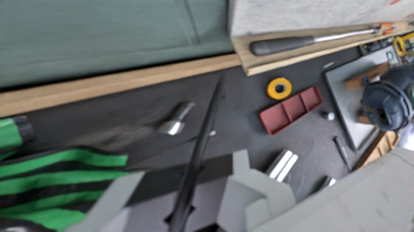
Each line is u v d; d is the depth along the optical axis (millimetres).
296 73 504
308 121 498
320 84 566
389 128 448
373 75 679
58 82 207
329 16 310
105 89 227
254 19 206
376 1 328
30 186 193
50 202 191
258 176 54
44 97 185
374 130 719
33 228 165
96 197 212
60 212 184
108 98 248
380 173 61
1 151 182
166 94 293
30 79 179
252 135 379
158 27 174
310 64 553
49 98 190
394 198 50
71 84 199
